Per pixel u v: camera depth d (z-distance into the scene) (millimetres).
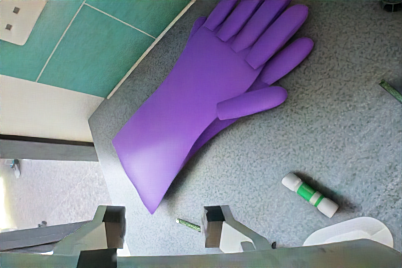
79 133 476
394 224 186
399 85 192
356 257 96
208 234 132
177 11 336
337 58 224
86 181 2095
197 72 288
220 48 274
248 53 256
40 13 252
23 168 3037
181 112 301
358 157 208
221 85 271
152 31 347
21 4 227
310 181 230
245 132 272
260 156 260
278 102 236
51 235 1148
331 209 204
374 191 198
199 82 285
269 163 254
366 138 205
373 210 197
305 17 238
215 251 280
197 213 298
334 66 225
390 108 196
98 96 408
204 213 139
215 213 136
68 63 326
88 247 111
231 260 93
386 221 190
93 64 349
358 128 210
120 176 385
